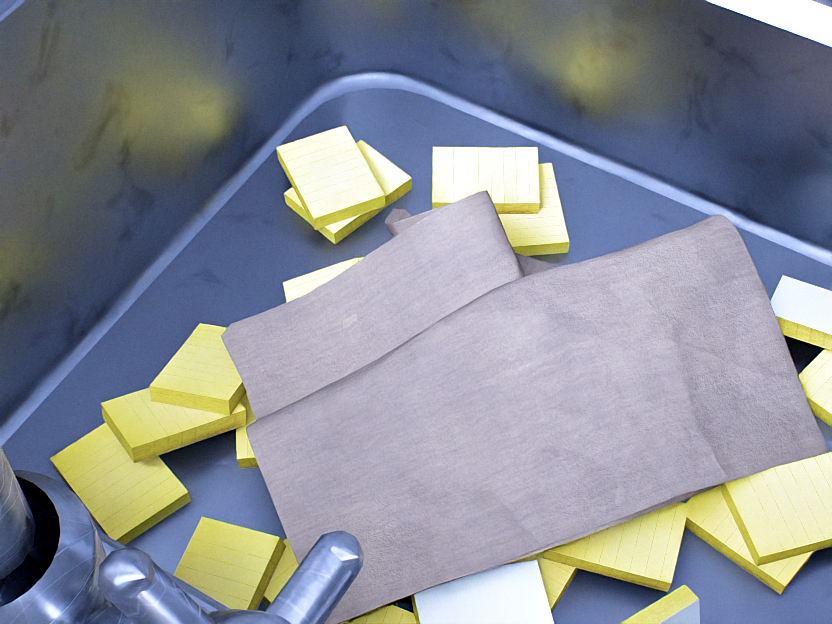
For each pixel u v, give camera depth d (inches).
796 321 24.06
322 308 23.93
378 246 26.24
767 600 21.74
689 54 24.67
